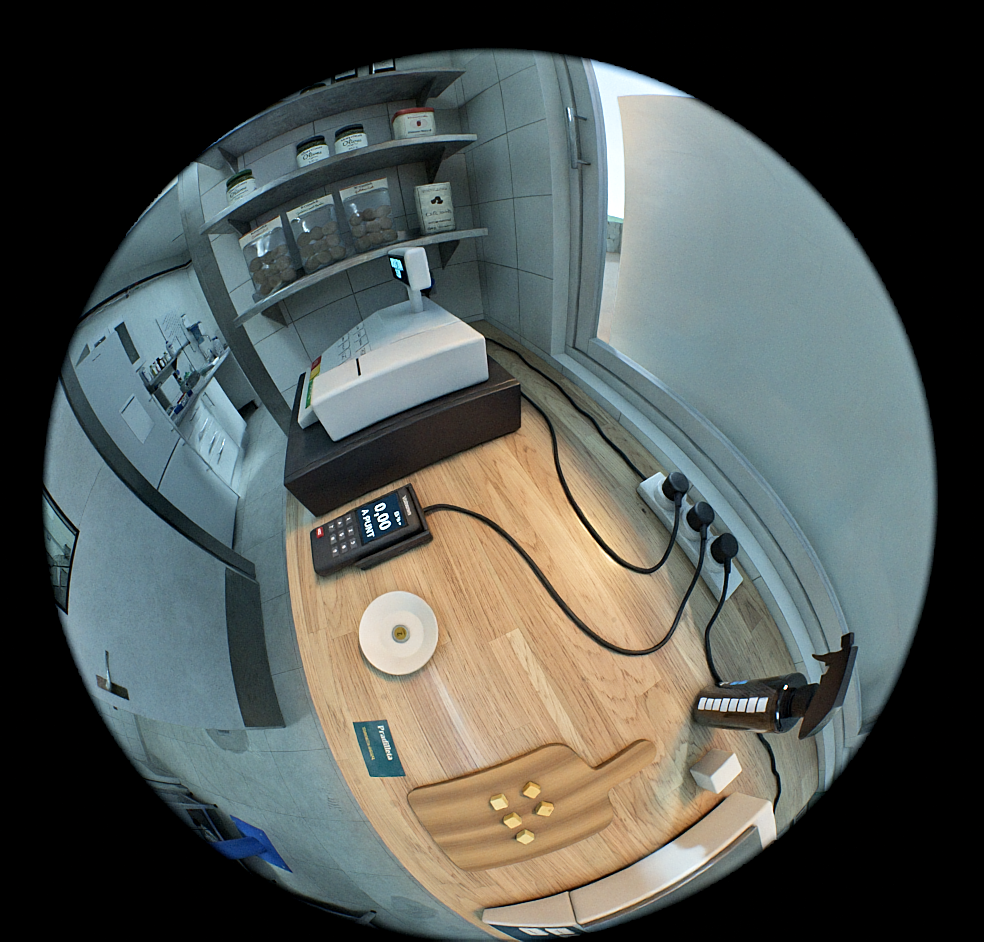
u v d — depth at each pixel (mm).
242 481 1827
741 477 325
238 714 589
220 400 1634
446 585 361
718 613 262
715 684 216
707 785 124
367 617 320
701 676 246
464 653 309
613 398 522
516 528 401
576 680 277
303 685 973
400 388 371
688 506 350
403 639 313
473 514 413
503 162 302
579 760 207
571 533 389
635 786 176
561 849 128
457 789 195
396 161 289
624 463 451
